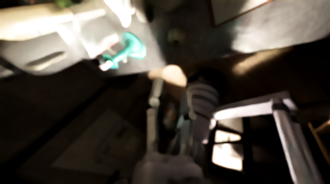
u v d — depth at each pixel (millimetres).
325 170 1401
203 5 185
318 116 1086
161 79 114
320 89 291
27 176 867
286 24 158
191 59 285
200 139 284
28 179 872
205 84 366
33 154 889
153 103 91
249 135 1003
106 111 1388
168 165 66
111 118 1450
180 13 210
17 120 816
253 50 203
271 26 167
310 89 302
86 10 318
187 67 447
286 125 146
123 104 1623
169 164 67
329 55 713
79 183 1174
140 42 313
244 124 1095
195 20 208
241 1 158
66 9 341
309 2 135
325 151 985
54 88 982
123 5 215
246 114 250
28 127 862
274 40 178
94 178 1305
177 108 2531
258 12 161
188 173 69
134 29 292
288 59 271
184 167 71
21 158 795
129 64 447
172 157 72
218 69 387
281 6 147
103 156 1346
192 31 227
